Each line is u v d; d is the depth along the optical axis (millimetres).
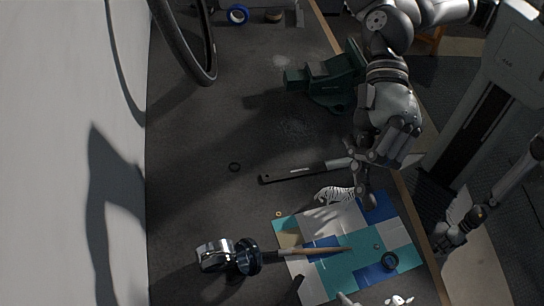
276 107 1009
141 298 608
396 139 447
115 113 608
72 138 378
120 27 684
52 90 323
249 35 1197
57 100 337
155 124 936
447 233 1299
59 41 342
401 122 426
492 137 1285
